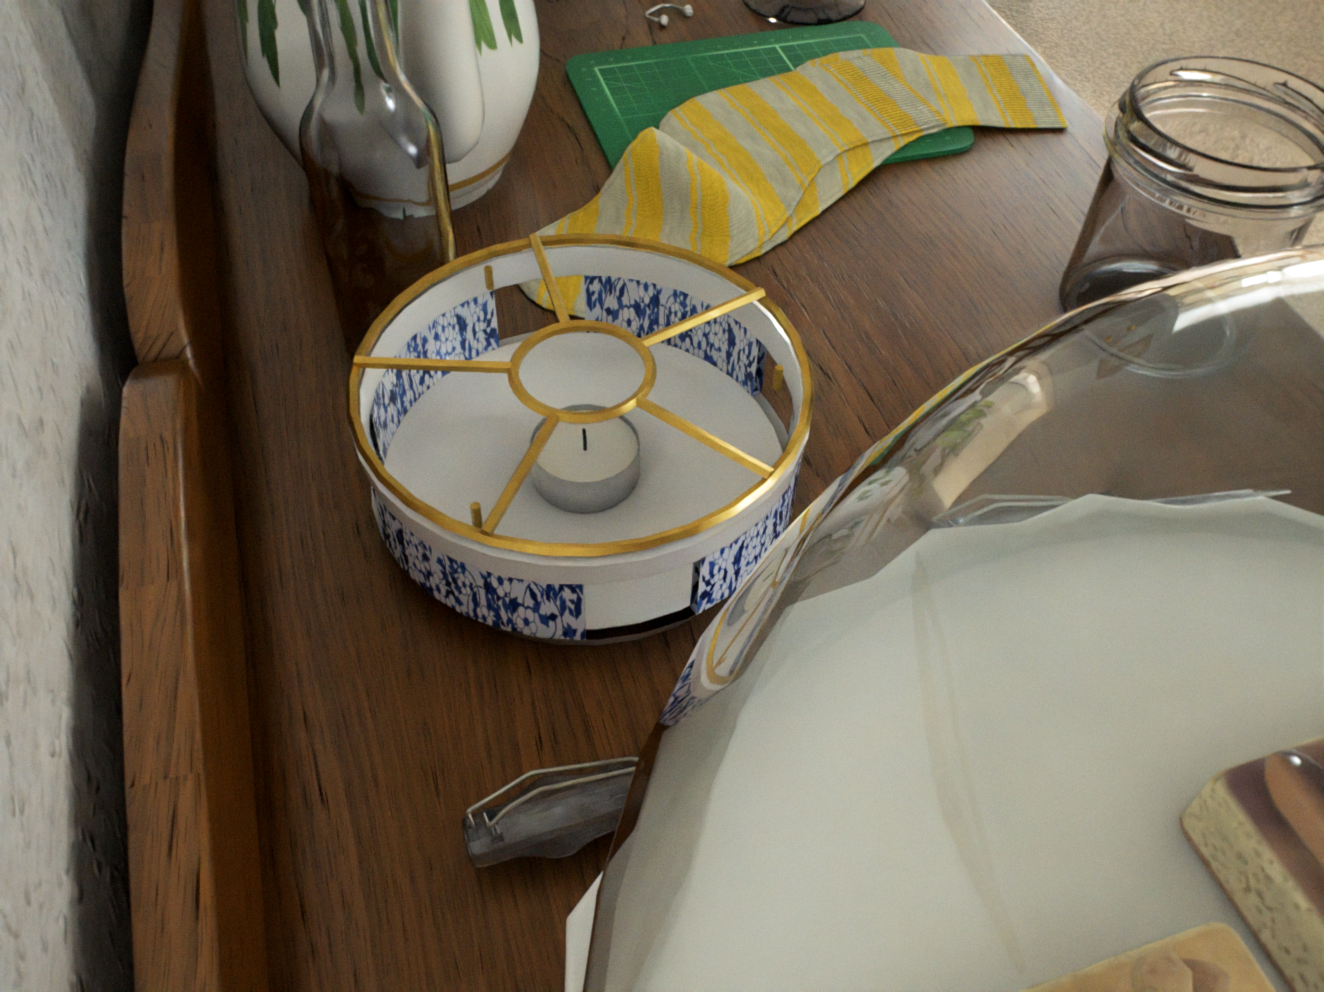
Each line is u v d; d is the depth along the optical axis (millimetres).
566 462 398
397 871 322
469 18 405
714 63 613
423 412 427
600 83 597
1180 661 260
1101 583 274
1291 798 206
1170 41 2437
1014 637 263
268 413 438
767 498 349
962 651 260
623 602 375
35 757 253
